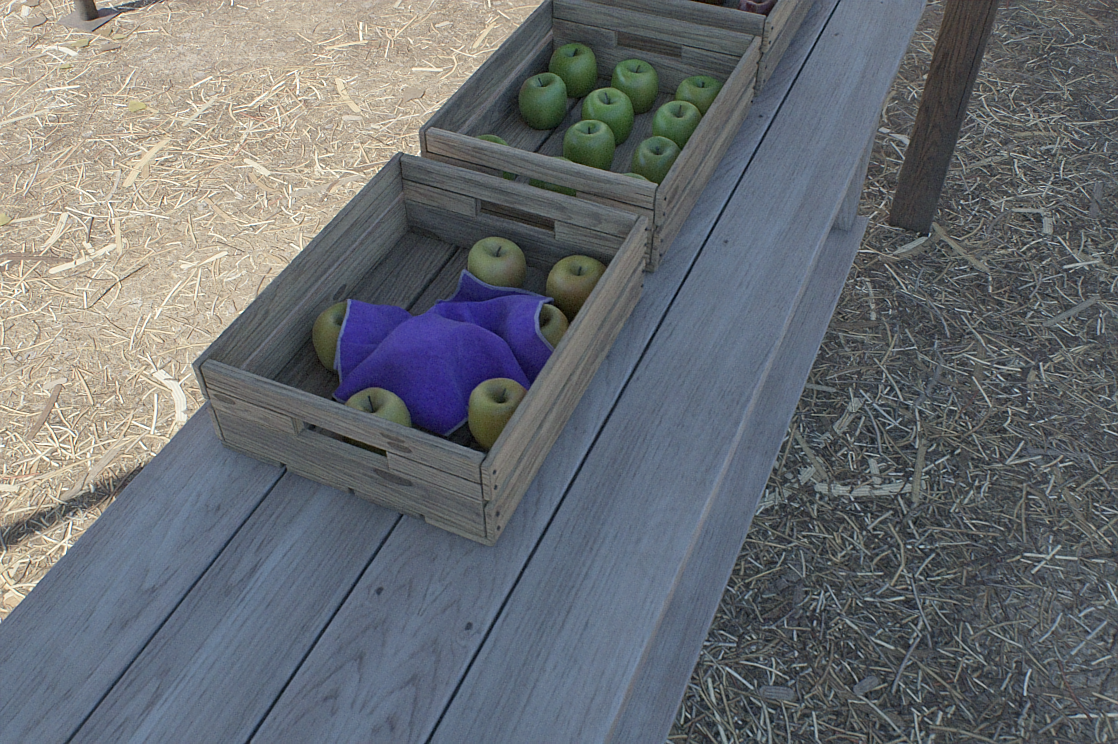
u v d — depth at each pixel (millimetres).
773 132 1605
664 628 1554
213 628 1010
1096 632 1797
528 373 1202
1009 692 1720
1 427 2126
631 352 1272
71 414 2150
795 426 2125
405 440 1007
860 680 1736
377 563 1061
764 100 1669
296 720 945
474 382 1189
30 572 1884
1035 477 2033
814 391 2192
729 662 1759
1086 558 1902
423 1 3403
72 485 2022
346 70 3101
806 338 1985
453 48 3191
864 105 1658
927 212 2515
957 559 1901
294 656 989
